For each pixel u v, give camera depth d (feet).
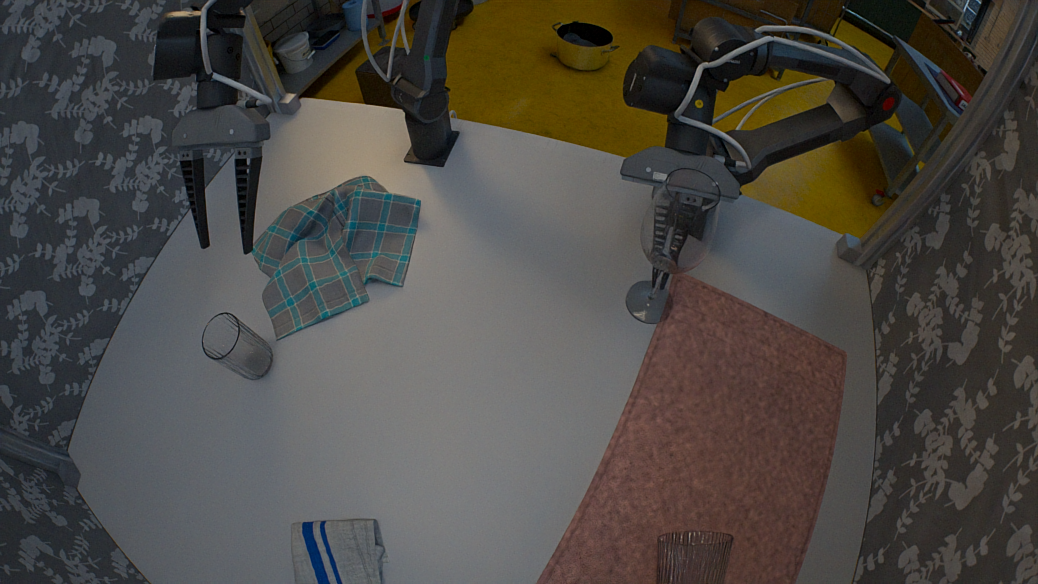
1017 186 0.642
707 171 1.405
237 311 1.814
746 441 1.454
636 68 1.314
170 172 1.949
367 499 1.393
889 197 5.465
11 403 0.882
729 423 1.501
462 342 1.738
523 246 1.983
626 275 1.893
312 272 1.833
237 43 1.095
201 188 1.312
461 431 1.544
